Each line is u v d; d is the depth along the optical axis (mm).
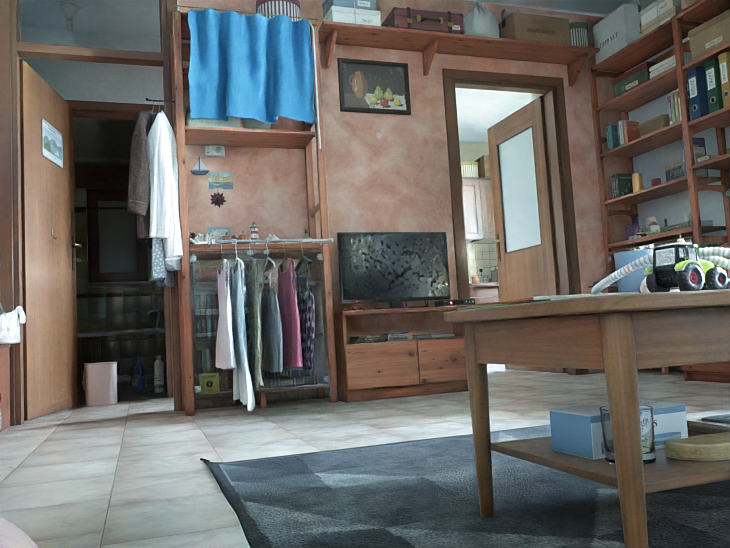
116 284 8090
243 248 3726
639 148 4697
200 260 3943
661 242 4315
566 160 4867
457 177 4565
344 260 3987
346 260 3991
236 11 3800
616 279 1209
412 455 2046
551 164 4941
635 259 1298
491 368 6006
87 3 4517
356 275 4003
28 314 3799
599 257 4892
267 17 3973
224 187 4056
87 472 2103
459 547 1168
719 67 3860
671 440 1126
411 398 3790
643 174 4886
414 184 4472
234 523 1422
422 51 4580
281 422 3059
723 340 1016
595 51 4750
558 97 4901
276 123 4207
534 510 1370
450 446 2160
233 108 3704
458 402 3461
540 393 3664
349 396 3780
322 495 1604
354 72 4401
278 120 4213
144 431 3018
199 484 1831
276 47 3829
